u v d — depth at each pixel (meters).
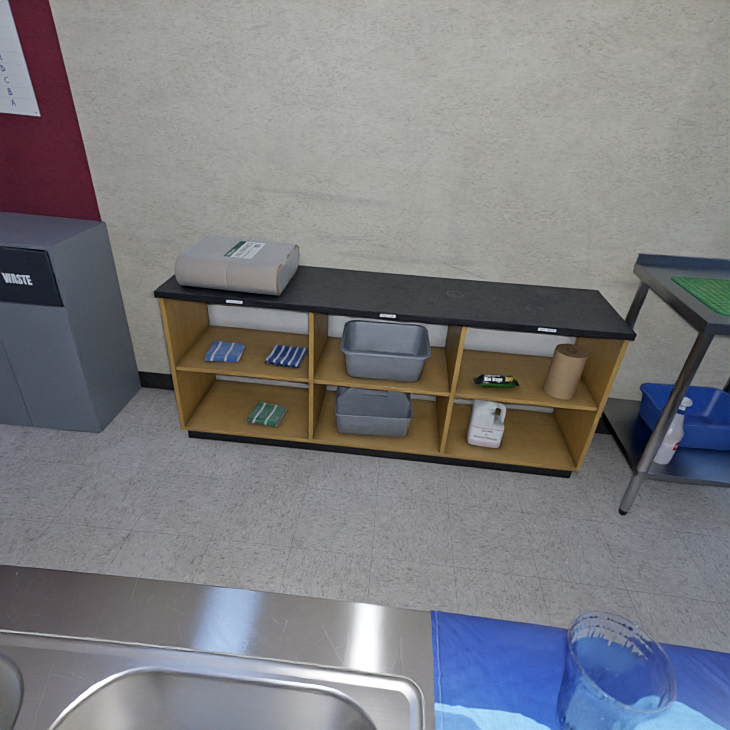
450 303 1.937
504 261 2.138
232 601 0.669
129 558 1.757
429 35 1.758
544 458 2.180
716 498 2.189
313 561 1.782
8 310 2.019
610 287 2.154
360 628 0.646
